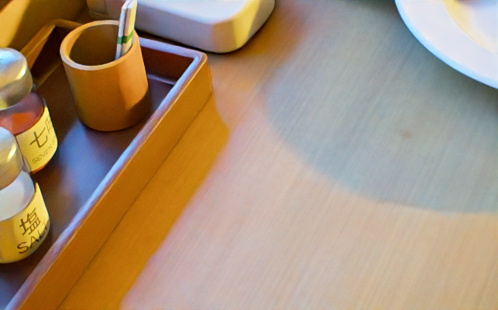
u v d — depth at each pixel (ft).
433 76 1.822
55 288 1.514
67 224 1.630
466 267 1.523
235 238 1.603
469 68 1.715
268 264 1.562
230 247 1.592
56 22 1.891
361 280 1.525
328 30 1.938
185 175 1.708
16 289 1.548
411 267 1.533
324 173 1.682
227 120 1.792
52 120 1.804
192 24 1.881
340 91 1.817
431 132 1.725
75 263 1.549
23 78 1.589
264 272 1.552
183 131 1.767
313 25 1.953
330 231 1.596
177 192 1.683
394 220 1.599
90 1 1.990
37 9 1.943
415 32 1.795
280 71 1.869
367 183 1.658
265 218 1.626
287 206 1.640
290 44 1.920
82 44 1.767
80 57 1.776
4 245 1.522
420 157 1.688
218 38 1.879
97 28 1.761
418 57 1.861
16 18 1.892
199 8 1.881
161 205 1.666
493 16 1.887
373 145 1.717
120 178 1.610
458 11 1.893
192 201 1.666
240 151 1.736
